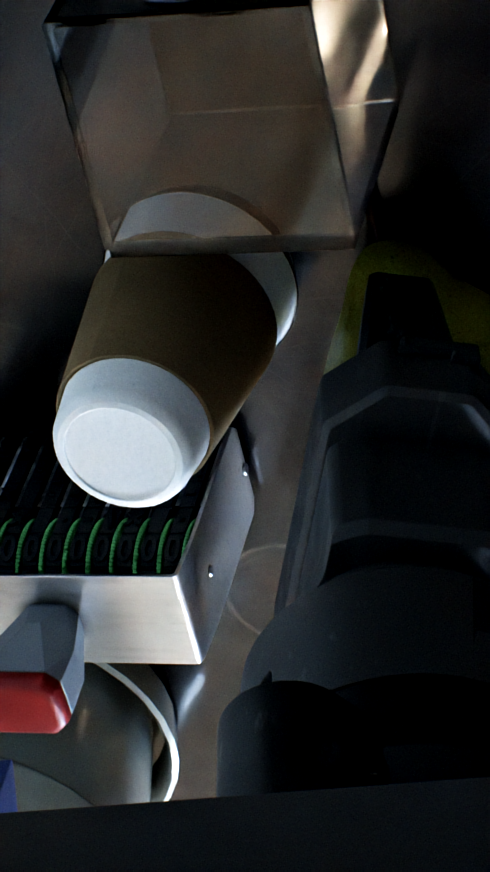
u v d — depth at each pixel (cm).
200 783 95.7
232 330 72.1
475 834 16.3
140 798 88.2
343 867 15.9
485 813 16.6
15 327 81.9
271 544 86.0
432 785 17.3
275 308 74.7
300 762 53.3
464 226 75.0
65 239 78.9
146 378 69.2
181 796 96.5
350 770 54.1
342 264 77.0
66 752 85.5
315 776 53.1
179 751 94.7
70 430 69.9
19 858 16.4
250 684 61.6
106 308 71.9
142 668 90.7
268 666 60.8
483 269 75.9
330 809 16.9
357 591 60.5
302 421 81.8
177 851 16.4
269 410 81.8
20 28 73.8
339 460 64.7
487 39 70.4
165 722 90.3
